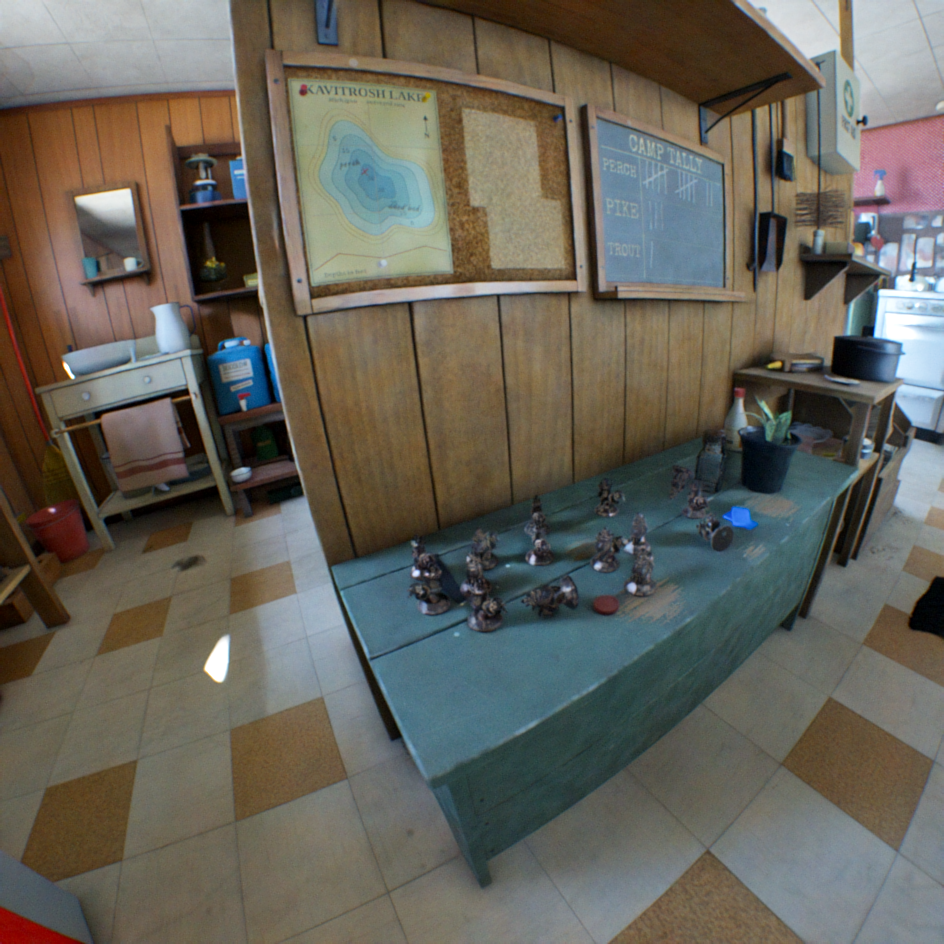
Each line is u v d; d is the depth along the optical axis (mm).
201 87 1372
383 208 435
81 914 369
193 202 1453
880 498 995
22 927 256
